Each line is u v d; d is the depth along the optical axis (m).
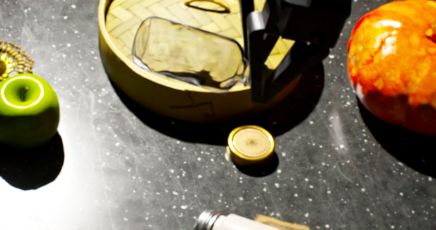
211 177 1.000
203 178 0.998
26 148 0.983
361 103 1.098
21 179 0.972
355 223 0.975
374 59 1.031
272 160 1.024
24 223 0.935
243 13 0.648
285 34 0.544
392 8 1.077
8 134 0.963
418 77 1.010
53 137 1.016
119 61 1.048
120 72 1.057
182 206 0.969
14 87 0.974
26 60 1.094
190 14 1.086
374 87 1.027
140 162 1.004
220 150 1.027
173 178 0.994
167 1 1.102
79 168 0.990
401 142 1.061
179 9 1.091
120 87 1.074
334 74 1.128
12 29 1.128
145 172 0.996
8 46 1.103
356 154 1.042
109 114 1.048
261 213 0.973
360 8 1.219
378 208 0.992
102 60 1.096
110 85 1.079
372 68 1.030
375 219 0.981
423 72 1.010
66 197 0.962
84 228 0.938
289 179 1.008
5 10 1.151
